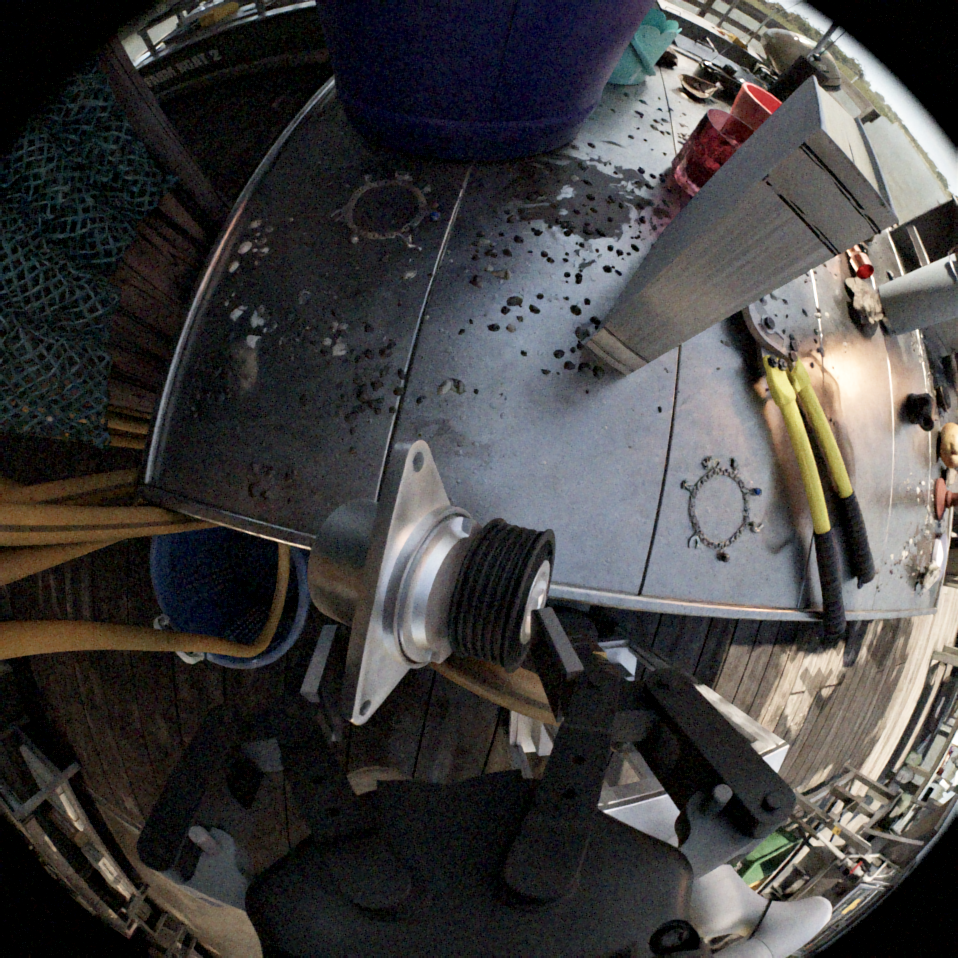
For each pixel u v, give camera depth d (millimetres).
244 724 77
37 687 919
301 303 255
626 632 1150
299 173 255
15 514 90
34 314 99
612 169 283
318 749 67
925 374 346
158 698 1049
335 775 61
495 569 133
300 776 59
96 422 160
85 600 1017
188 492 245
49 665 954
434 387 264
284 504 253
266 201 252
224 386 247
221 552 1041
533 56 144
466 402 266
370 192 261
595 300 277
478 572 137
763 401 292
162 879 919
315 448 256
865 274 309
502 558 137
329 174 257
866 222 60
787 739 1324
